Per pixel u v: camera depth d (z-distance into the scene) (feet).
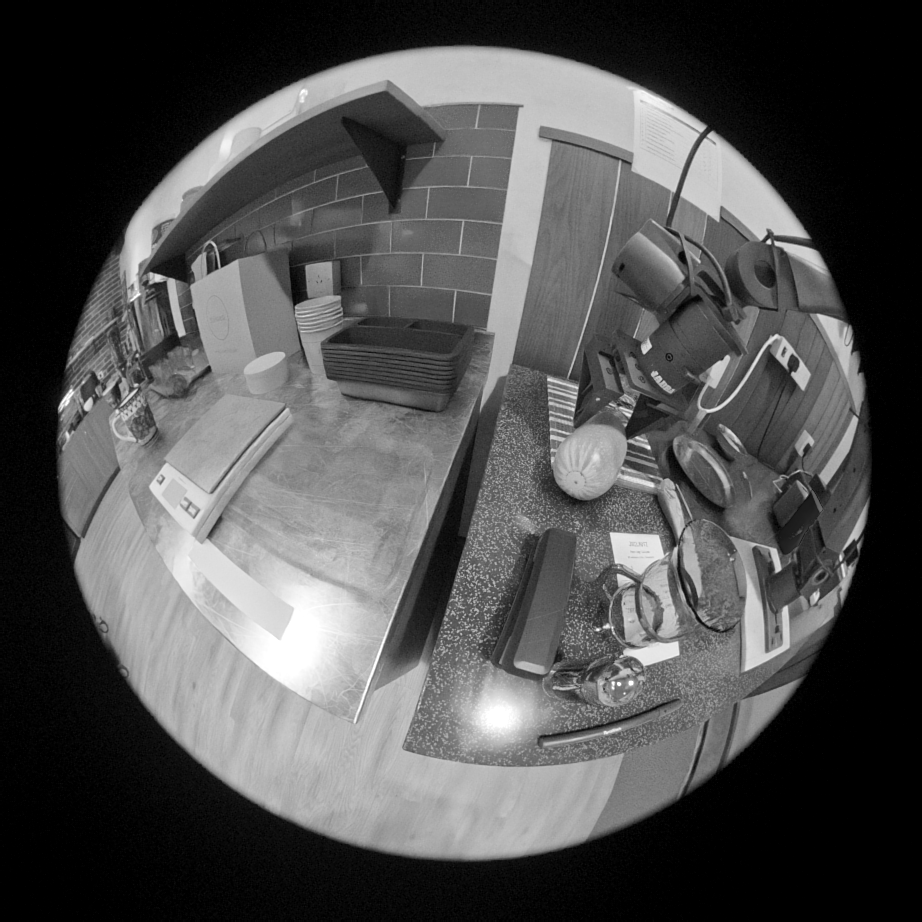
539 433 1.146
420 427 1.189
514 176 0.836
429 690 0.423
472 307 1.516
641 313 1.208
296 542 0.709
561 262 1.167
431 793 0.982
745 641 0.345
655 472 1.031
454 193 0.980
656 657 0.450
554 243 1.094
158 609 1.460
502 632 0.539
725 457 1.254
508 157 0.737
